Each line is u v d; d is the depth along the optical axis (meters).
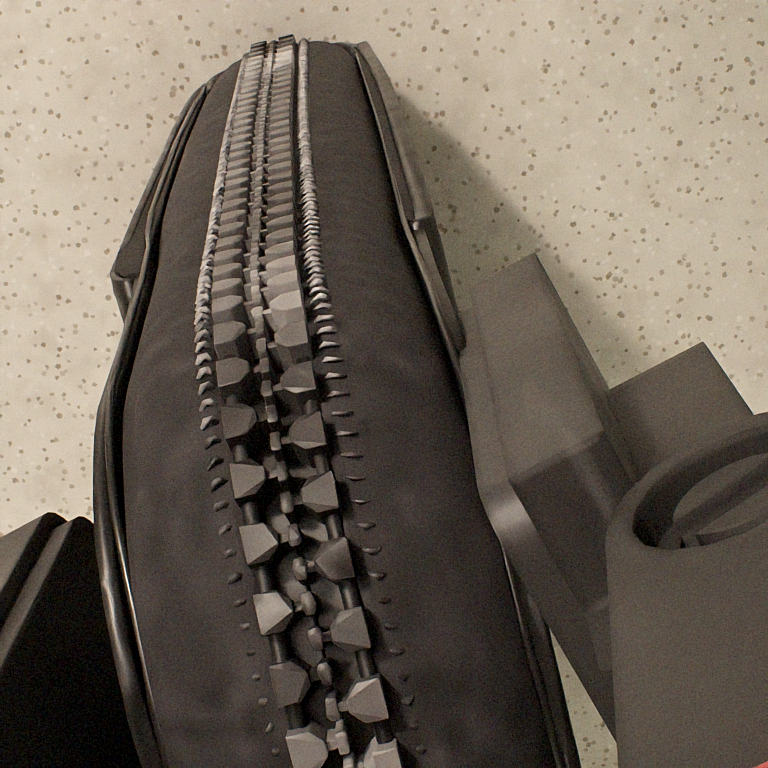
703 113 0.235
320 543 0.090
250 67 0.191
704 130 0.236
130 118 0.231
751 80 0.234
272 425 0.092
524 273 0.103
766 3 0.230
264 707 0.088
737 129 0.237
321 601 0.089
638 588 0.062
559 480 0.072
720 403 0.088
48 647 0.098
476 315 0.100
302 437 0.090
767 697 0.051
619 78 0.233
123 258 0.137
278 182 0.131
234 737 0.088
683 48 0.232
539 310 0.094
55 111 0.230
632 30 0.231
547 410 0.078
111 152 0.232
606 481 0.072
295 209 0.124
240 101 0.172
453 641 0.088
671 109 0.235
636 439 0.090
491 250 0.241
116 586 0.093
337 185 0.132
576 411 0.076
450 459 0.092
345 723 0.088
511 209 0.239
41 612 0.099
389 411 0.093
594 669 0.077
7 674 0.091
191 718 0.089
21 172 0.233
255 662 0.088
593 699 0.077
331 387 0.094
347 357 0.096
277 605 0.087
